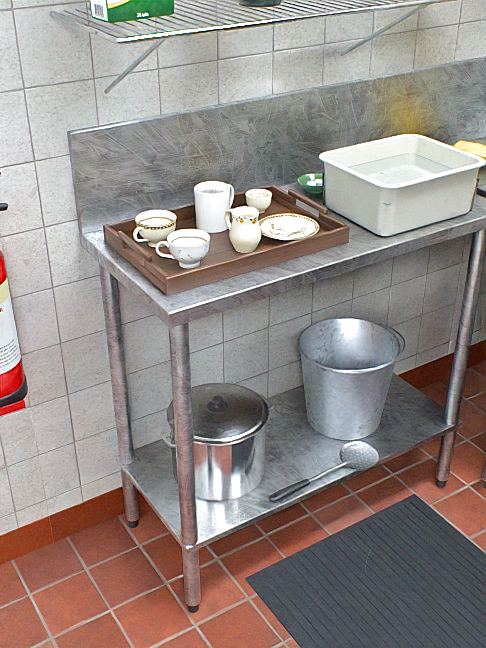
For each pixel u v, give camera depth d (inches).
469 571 84.89
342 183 74.75
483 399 111.28
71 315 77.57
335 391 84.89
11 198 69.21
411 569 85.24
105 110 70.32
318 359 92.95
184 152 75.42
